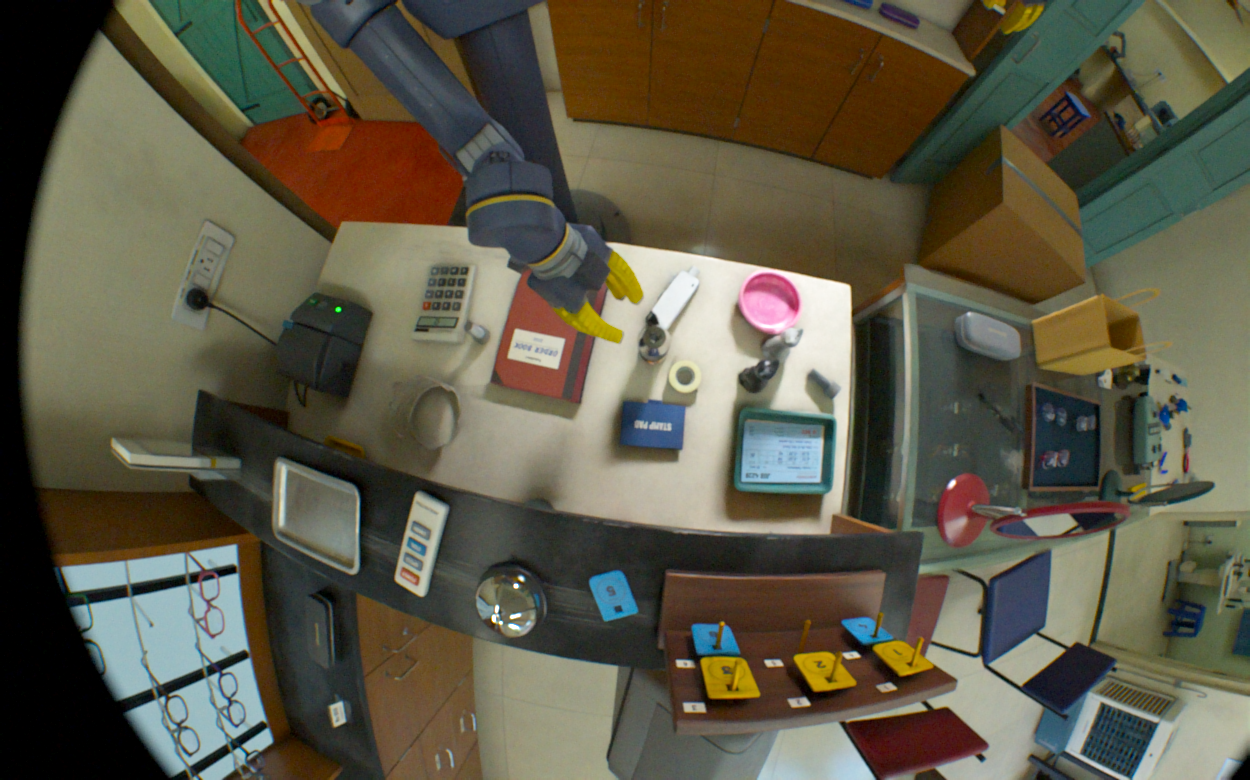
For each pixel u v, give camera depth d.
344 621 0.437
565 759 0.979
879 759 0.501
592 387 0.646
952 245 1.493
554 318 0.647
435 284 0.630
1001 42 0.993
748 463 0.643
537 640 0.334
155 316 0.221
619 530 0.380
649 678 0.600
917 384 0.590
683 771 0.453
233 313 0.415
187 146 0.213
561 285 0.395
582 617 0.349
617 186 1.598
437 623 0.317
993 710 1.206
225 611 0.272
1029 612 0.951
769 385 0.689
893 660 0.253
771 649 0.314
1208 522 1.426
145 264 0.185
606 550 0.373
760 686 0.246
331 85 1.345
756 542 0.396
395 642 0.579
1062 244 1.171
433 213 1.454
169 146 0.174
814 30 1.023
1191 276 1.168
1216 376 0.966
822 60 1.142
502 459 0.594
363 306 0.611
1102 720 0.789
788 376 0.698
